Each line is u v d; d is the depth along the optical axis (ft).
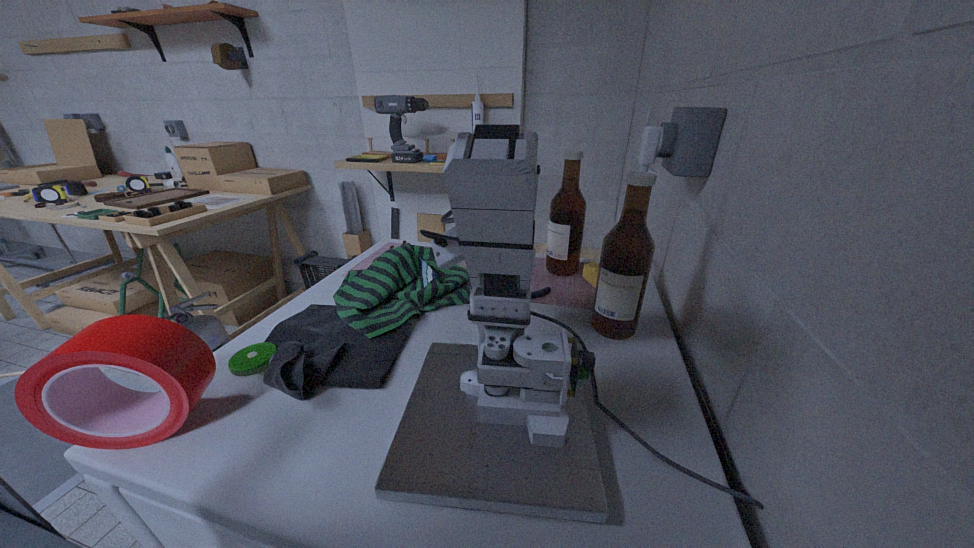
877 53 0.668
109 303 5.814
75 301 6.098
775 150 0.974
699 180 1.573
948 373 0.480
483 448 0.931
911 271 0.548
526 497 0.814
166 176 6.314
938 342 0.497
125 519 1.106
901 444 0.533
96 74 6.074
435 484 0.844
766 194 0.996
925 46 0.572
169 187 5.524
